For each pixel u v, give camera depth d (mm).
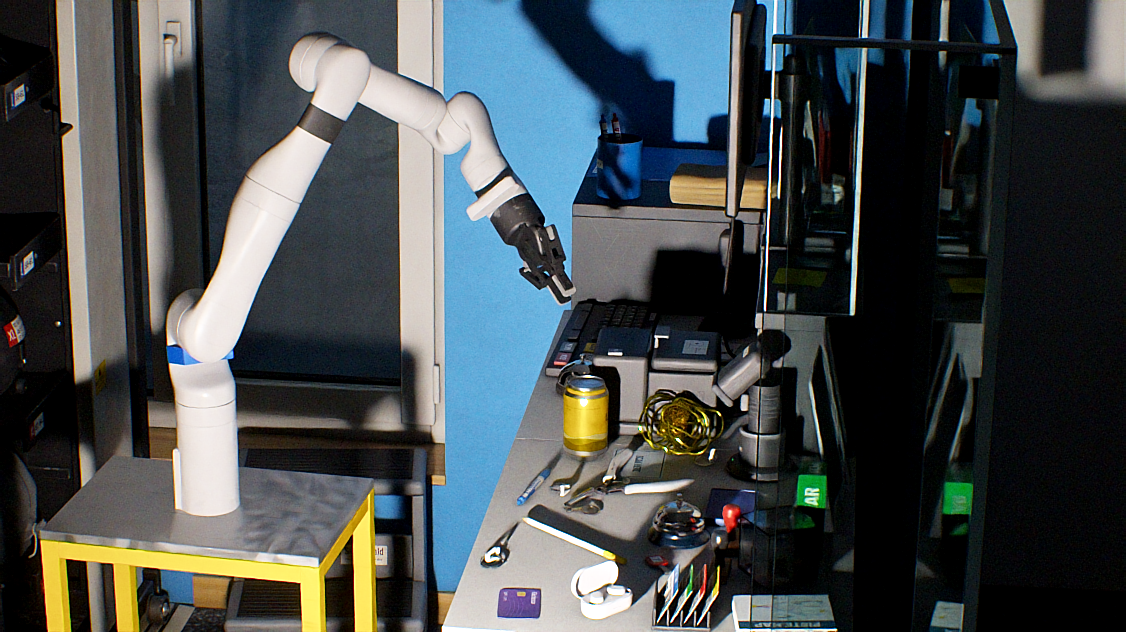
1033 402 4874
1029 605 4993
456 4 4494
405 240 4808
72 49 4246
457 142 3723
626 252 4142
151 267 4919
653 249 4134
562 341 3968
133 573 3834
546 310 4664
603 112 4526
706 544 3233
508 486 3420
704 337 3653
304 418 4983
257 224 3451
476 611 3026
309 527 3526
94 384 4461
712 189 4111
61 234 4462
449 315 4691
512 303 4668
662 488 3389
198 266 4881
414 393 4910
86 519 3539
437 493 4814
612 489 3395
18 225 4436
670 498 3384
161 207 4875
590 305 4130
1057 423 4882
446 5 4497
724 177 4120
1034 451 4907
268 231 3459
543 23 4486
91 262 4407
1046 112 4683
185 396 3508
